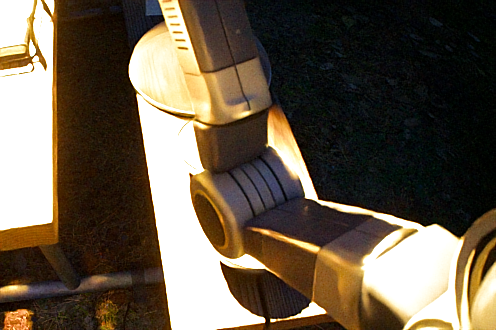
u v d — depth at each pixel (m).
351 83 1.646
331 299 0.355
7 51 0.654
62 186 1.505
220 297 0.799
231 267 0.787
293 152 0.935
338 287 0.337
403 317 0.270
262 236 0.426
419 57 1.721
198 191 0.493
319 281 0.362
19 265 1.381
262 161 0.474
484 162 1.430
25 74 0.640
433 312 0.242
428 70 1.674
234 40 0.390
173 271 0.830
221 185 0.463
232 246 0.477
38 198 0.532
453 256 0.280
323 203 0.421
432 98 1.594
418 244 0.291
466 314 0.204
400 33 1.805
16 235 0.525
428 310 0.249
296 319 0.771
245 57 0.398
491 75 1.665
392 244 0.306
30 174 0.549
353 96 1.612
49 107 0.602
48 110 0.599
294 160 0.925
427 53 1.733
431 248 0.287
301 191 0.469
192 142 0.944
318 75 1.677
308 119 1.565
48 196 0.532
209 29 0.381
